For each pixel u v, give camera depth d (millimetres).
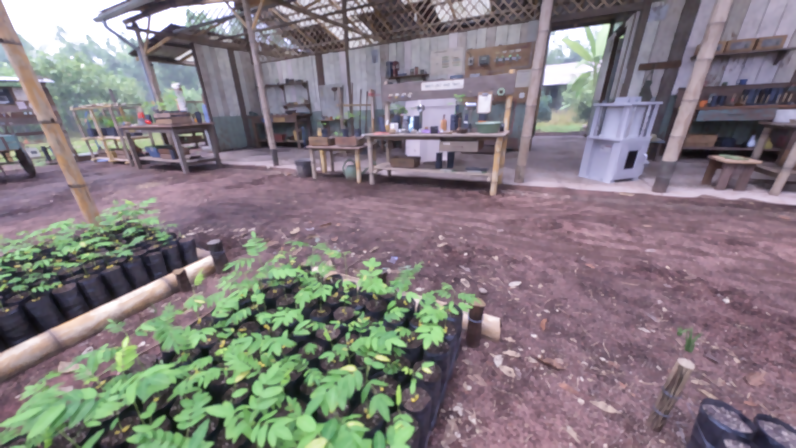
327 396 585
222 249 1713
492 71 5351
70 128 14957
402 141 6084
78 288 1356
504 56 5147
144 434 568
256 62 4566
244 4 4278
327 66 6933
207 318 1084
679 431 813
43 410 567
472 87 3144
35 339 1154
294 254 1923
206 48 6860
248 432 619
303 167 4115
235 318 872
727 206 2431
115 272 1454
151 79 5985
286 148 7807
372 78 6524
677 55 4253
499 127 3064
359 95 6821
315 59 7014
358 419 710
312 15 5320
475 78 3100
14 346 1121
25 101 7089
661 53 4320
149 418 747
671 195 2763
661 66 4354
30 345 1133
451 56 5626
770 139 4131
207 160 5132
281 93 7860
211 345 957
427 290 1489
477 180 3636
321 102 7349
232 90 7583
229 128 7661
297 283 1284
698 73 2441
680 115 2593
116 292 1479
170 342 788
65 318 1346
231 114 7655
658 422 805
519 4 4890
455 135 2931
